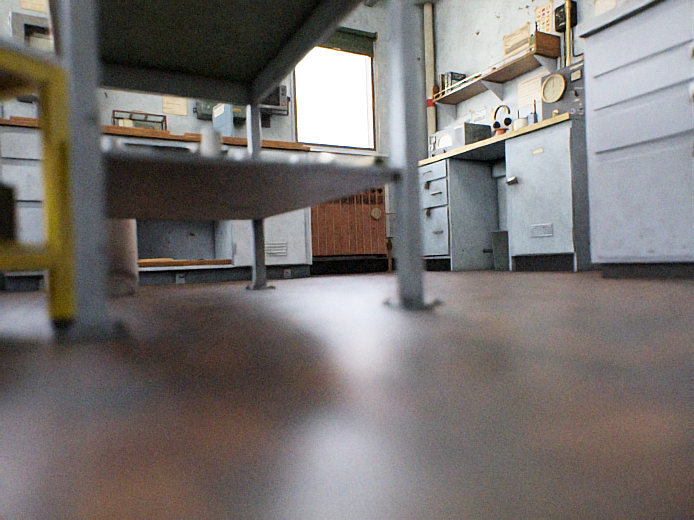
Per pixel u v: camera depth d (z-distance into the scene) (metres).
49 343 0.707
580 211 2.733
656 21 1.751
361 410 0.336
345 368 0.468
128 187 1.097
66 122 0.879
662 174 1.741
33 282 2.712
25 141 2.654
